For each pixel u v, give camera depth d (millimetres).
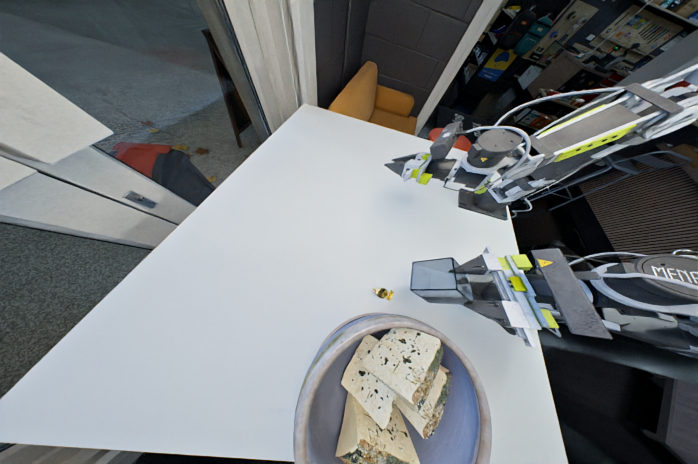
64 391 249
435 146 280
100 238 378
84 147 278
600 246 1891
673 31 3781
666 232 1531
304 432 190
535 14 2482
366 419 241
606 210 1947
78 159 304
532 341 215
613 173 2008
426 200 595
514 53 2870
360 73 1187
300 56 598
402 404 268
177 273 345
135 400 258
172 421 256
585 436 1085
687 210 1475
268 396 289
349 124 717
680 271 159
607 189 2014
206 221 406
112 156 351
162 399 264
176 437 250
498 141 256
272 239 418
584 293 179
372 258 449
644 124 261
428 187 630
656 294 166
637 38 3954
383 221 514
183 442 249
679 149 1521
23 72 212
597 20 3834
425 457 243
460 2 1086
